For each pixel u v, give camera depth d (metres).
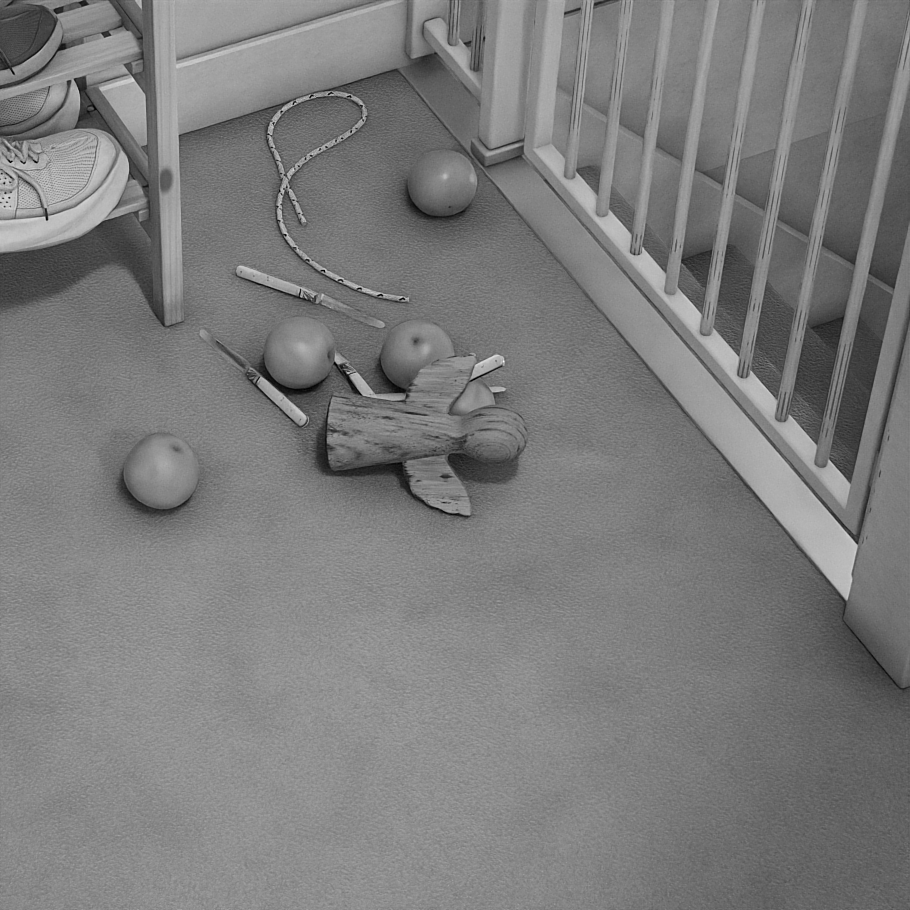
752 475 2.502
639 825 2.229
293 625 2.394
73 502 2.509
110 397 2.607
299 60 2.885
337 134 2.880
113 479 2.529
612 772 2.268
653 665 2.349
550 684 2.337
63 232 2.548
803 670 2.339
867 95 3.329
